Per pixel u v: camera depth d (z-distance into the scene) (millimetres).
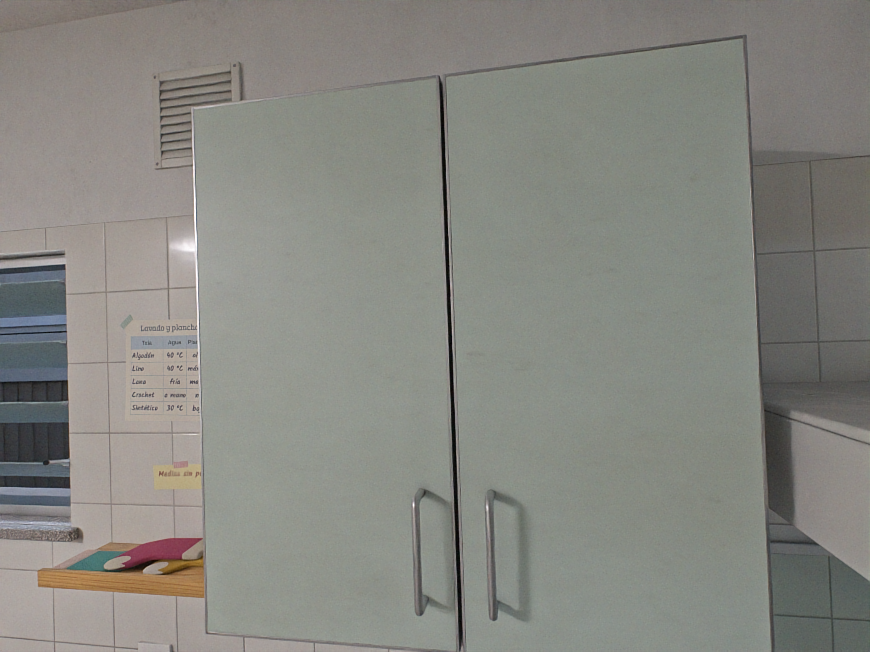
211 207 667
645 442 565
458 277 606
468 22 943
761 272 848
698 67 559
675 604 558
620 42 893
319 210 639
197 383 1037
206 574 663
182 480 1041
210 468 664
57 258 1163
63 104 1105
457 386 605
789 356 838
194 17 1049
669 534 560
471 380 602
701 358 556
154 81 1054
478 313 601
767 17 850
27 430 3454
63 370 3383
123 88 1078
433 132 614
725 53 554
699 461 555
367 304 627
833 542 499
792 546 818
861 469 452
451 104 610
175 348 1047
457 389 605
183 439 1043
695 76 560
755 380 546
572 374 581
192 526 1037
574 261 582
